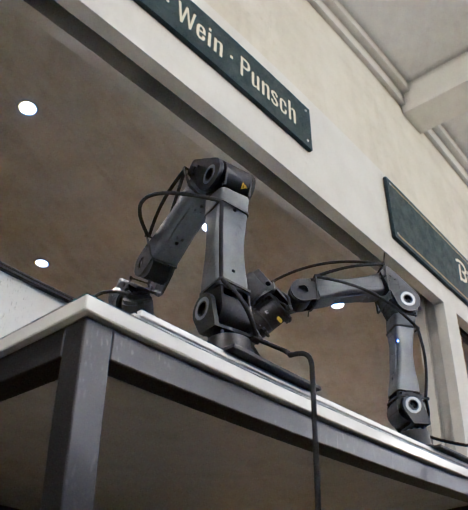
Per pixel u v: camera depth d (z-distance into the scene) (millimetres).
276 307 1355
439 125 3856
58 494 518
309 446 866
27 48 2437
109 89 2639
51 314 643
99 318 619
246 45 2235
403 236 2716
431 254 2936
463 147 4077
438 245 3077
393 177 2967
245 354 780
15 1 1543
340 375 5237
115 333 636
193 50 1909
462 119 3862
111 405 830
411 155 3355
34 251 3676
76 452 543
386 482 1217
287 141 2196
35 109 2712
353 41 3225
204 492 1275
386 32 3321
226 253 995
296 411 838
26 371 649
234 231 1031
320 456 1039
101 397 590
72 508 516
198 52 1916
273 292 1385
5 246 3631
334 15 3145
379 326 4488
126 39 1665
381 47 3409
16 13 2290
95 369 598
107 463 1089
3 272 1857
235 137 1991
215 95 1920
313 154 2329
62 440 549
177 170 3085
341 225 2385
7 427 930
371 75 3342
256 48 2293
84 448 552
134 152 2973
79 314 613
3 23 2326
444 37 3335
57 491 521
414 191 3151
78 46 1679
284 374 834
